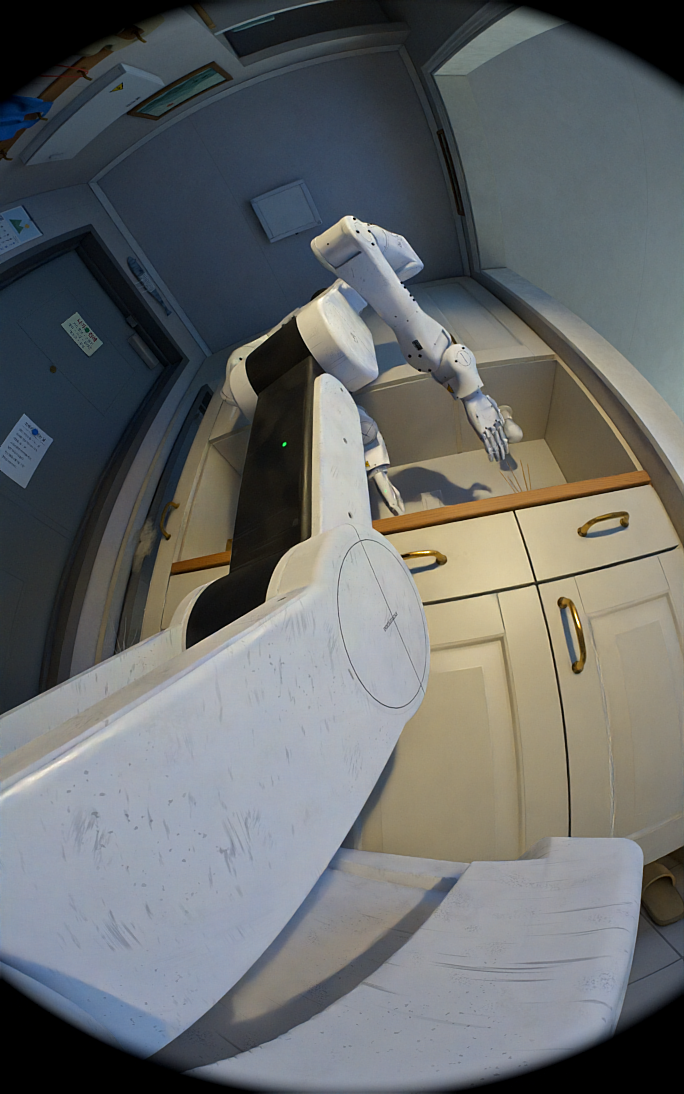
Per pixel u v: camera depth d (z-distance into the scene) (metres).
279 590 0.192
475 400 0.662
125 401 1.070
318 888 0.230
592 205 0.671
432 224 0.973
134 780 0.062
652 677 0.335
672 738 0.271
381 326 1.051
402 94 0.366
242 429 0.976
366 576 0.218
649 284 0.939
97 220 0.609
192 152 0.533
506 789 0.347
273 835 0.089
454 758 0.394
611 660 0.381
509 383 0.836
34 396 0.640
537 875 0.128
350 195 0.855
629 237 0.741
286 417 0.349
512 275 0.926
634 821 0.231
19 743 0.102
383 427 1.004
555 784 0.320
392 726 0.183
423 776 0.393
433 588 0.535
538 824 0.295
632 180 0.423
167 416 1.207
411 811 0.369
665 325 1.132
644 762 0.276
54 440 0.739
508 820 0.319
